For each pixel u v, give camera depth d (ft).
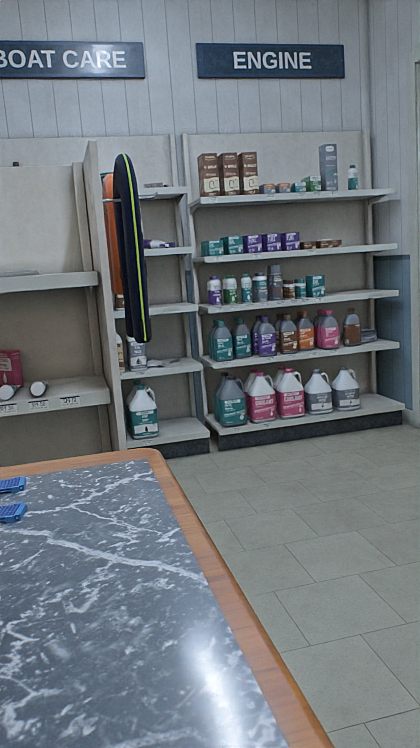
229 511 8.718
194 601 0.929
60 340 5.773
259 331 11.533
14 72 10.815
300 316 12.128
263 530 8.024
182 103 11.666
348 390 11.935
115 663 0.796
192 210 11.607
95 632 0.868
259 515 8.506
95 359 5.724
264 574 6.898
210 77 11.669
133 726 0.684
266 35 11.863
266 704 0.702
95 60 11.112
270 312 12.644
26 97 10.984
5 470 1.647
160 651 0.814
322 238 12.683
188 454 11.389
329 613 6.054
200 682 0.748
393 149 11.939
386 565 6.898
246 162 10.942
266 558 7.264
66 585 1.005
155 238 11.841
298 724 0.674
